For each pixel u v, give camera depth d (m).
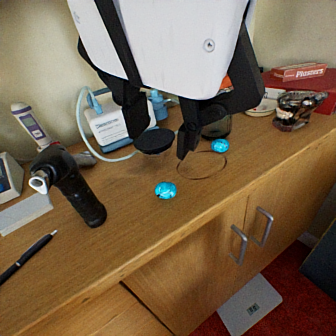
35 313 0.191
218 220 0.322
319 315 0.748
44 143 0.439
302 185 0.482
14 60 0.419
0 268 0.244
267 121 0.433
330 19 0.520
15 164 0.431
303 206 0.613
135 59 0.100
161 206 0.278
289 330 0.730
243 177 0.295
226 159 0.342
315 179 0.523
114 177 0.367
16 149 0.505
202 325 0.794
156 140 0.330
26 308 0.196
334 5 0.501
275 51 0.682
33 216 0.308
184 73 0.093
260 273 0.891
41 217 0.312
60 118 0.523
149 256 0.234
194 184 0.304
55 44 0.441
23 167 0.490
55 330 0.234
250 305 0.799
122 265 0.215
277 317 0.768
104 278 0.208
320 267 0.749
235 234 0.403
